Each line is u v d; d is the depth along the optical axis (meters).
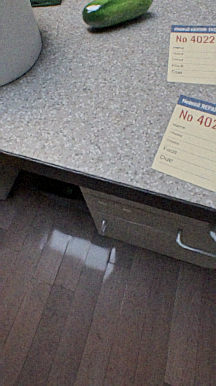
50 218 1.110
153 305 0.930
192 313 0.911
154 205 0.202
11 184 1.084
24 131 0.207
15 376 0.861
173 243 0.554
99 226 0.712
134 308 0.929
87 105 0.216
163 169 0.182
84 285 0.975
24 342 0.902
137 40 0.252
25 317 0.937
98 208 0.434
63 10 0.282
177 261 0.996
